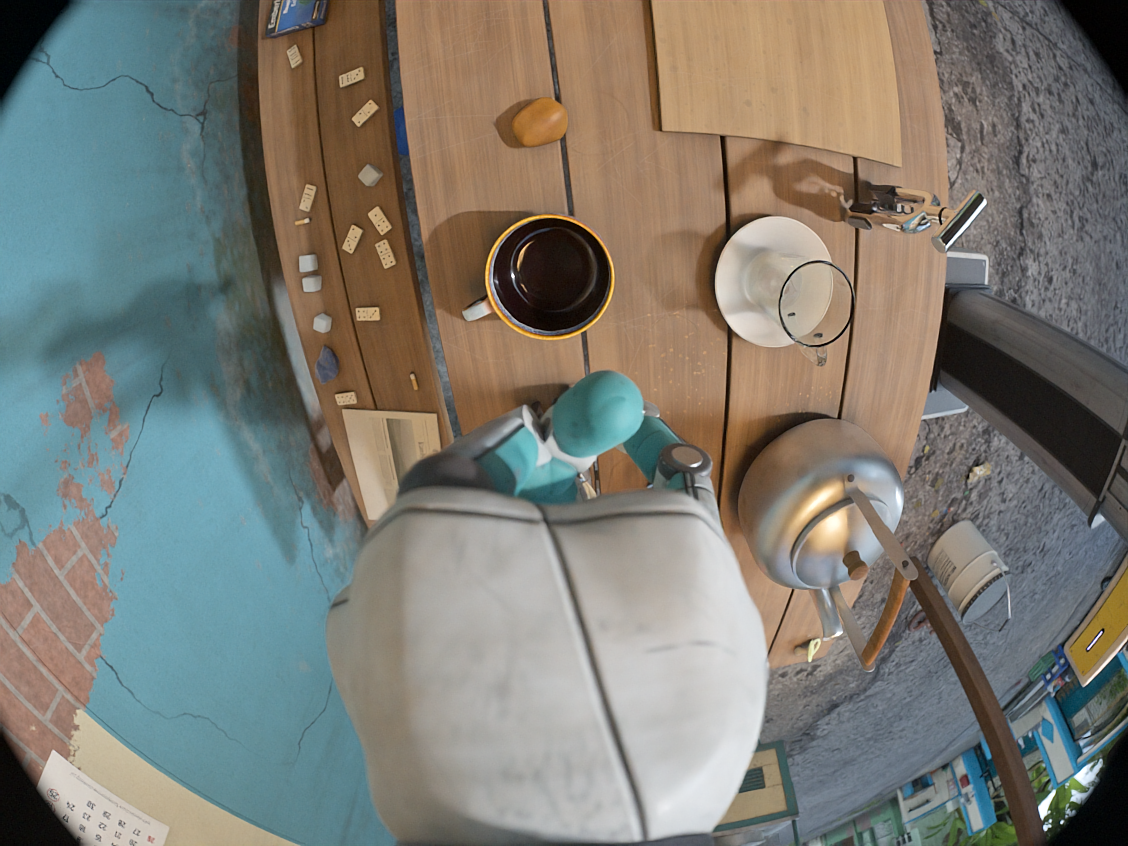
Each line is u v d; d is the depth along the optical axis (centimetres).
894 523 39.2
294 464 102.2
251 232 83.6
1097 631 20.2
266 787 58.5
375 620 5.4
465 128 34.7
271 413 94.3
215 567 68.4
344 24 48.2
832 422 43.2
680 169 35.8
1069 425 43.4
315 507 109.5
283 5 41.9
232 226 76.4
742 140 33.8
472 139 35.2
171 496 59.6
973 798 398.3
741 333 41.1
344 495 125.4
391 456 87.5
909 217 26.0
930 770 539.0
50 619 25.3
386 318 74.6
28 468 27.1
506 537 6.2
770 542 41.3
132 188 44.5
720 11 26.7
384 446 86.4
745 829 134.9
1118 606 17.2
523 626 5.3
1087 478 37.8
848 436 40.3
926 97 27.4
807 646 68.8
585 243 38.0
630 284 41.3
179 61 43.7
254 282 86.9
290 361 102.9
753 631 6.6
